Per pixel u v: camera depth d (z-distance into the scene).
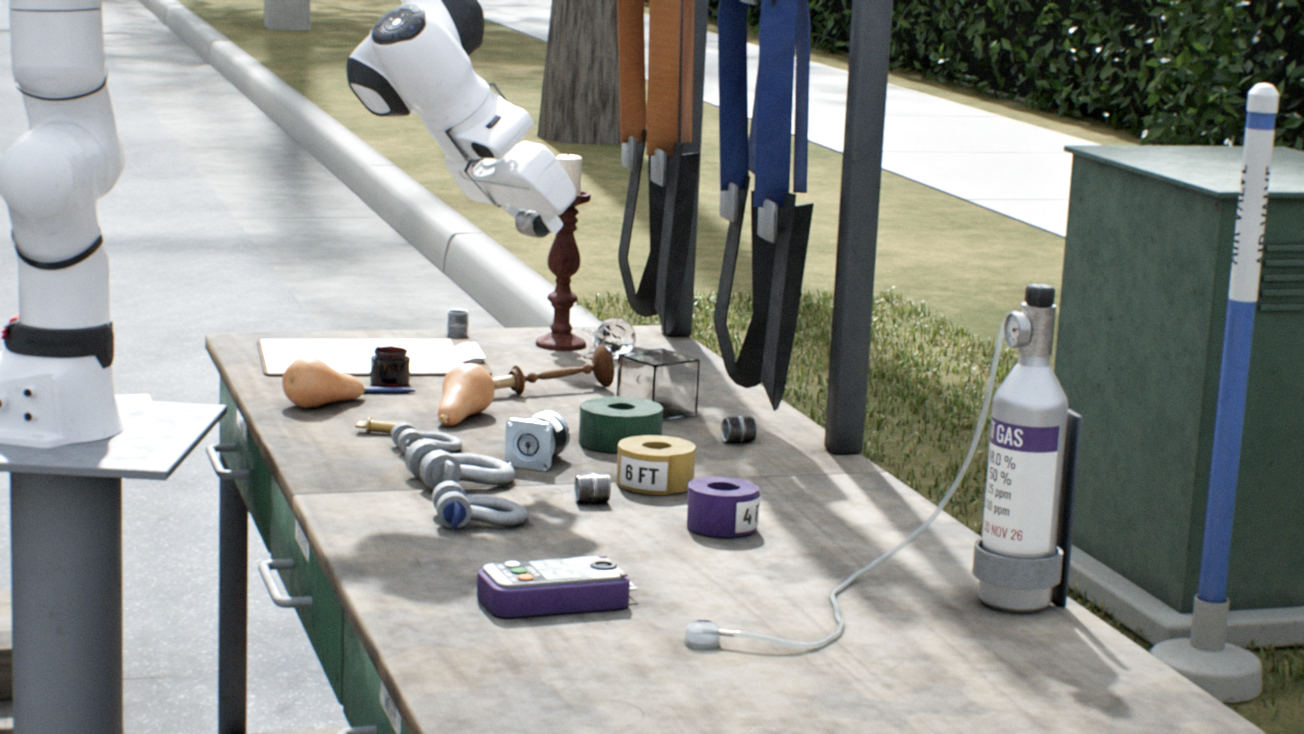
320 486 2.687
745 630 2.265
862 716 2.055
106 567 2.963
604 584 2.293
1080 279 4.825
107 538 2.957
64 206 2.790
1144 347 4.577
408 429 2.839
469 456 2.765
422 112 2.704
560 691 2.080
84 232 2.847
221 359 3.294
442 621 2.249
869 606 2.355
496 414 3.058
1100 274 4.742
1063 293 4.899
